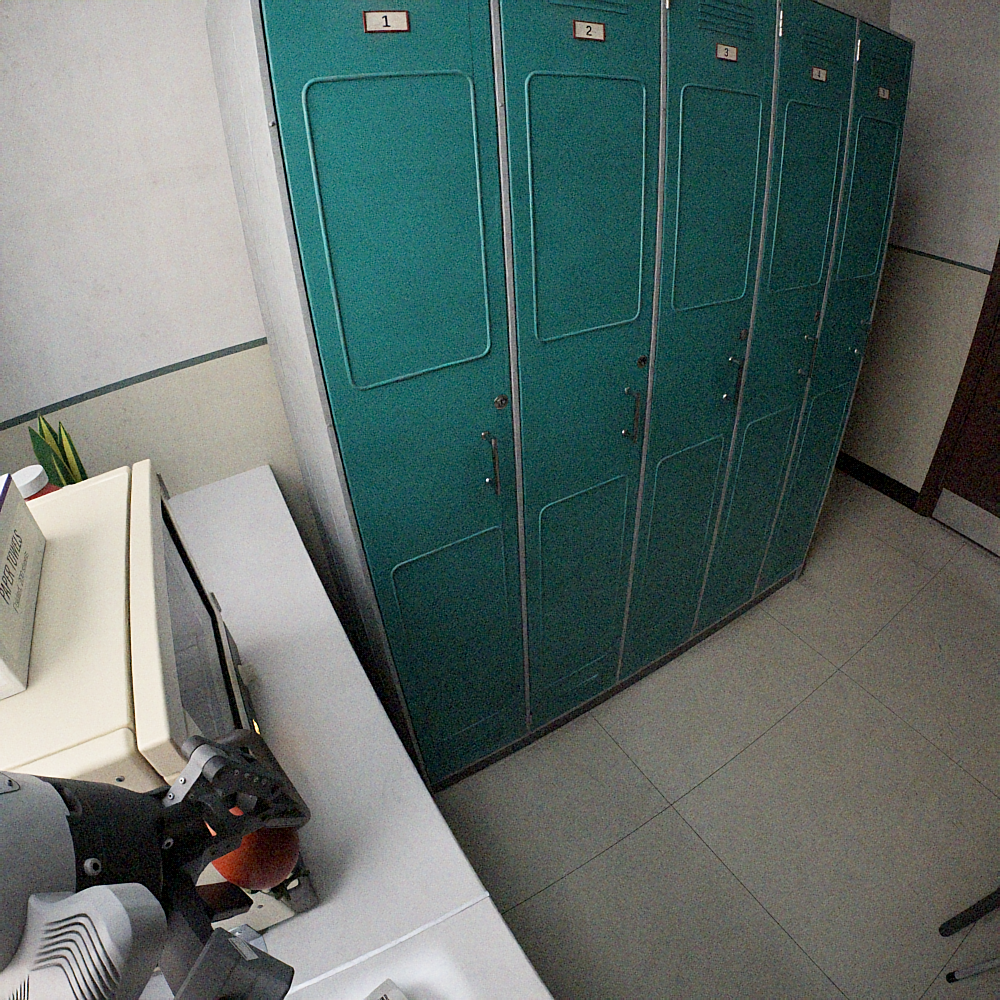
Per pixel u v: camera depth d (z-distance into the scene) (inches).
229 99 30.12
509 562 45.23
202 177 37.73
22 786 5.96
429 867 22.42
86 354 39.34
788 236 43.80
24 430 39.03
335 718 29.26
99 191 34.23
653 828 53.55
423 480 37.15
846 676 66.35
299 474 55.03
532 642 52.26
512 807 56.94
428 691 48.10
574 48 27.27
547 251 33.38
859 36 36.54
